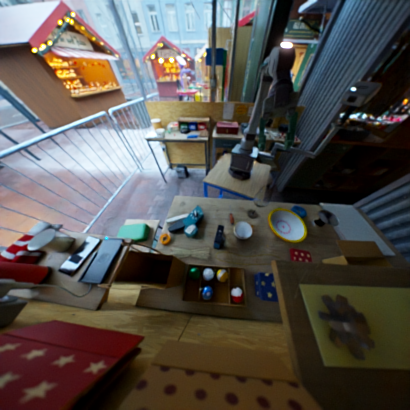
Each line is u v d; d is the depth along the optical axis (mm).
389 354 126
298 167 1557
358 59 851
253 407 84
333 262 466
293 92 253
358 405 107
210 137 1827
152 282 443
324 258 524
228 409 81
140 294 438
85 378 91
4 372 85
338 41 1010
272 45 1249
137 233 750
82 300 333
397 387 113
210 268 498
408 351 127
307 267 191
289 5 975
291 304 160
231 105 1451
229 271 466
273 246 562
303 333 141
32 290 344
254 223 645
